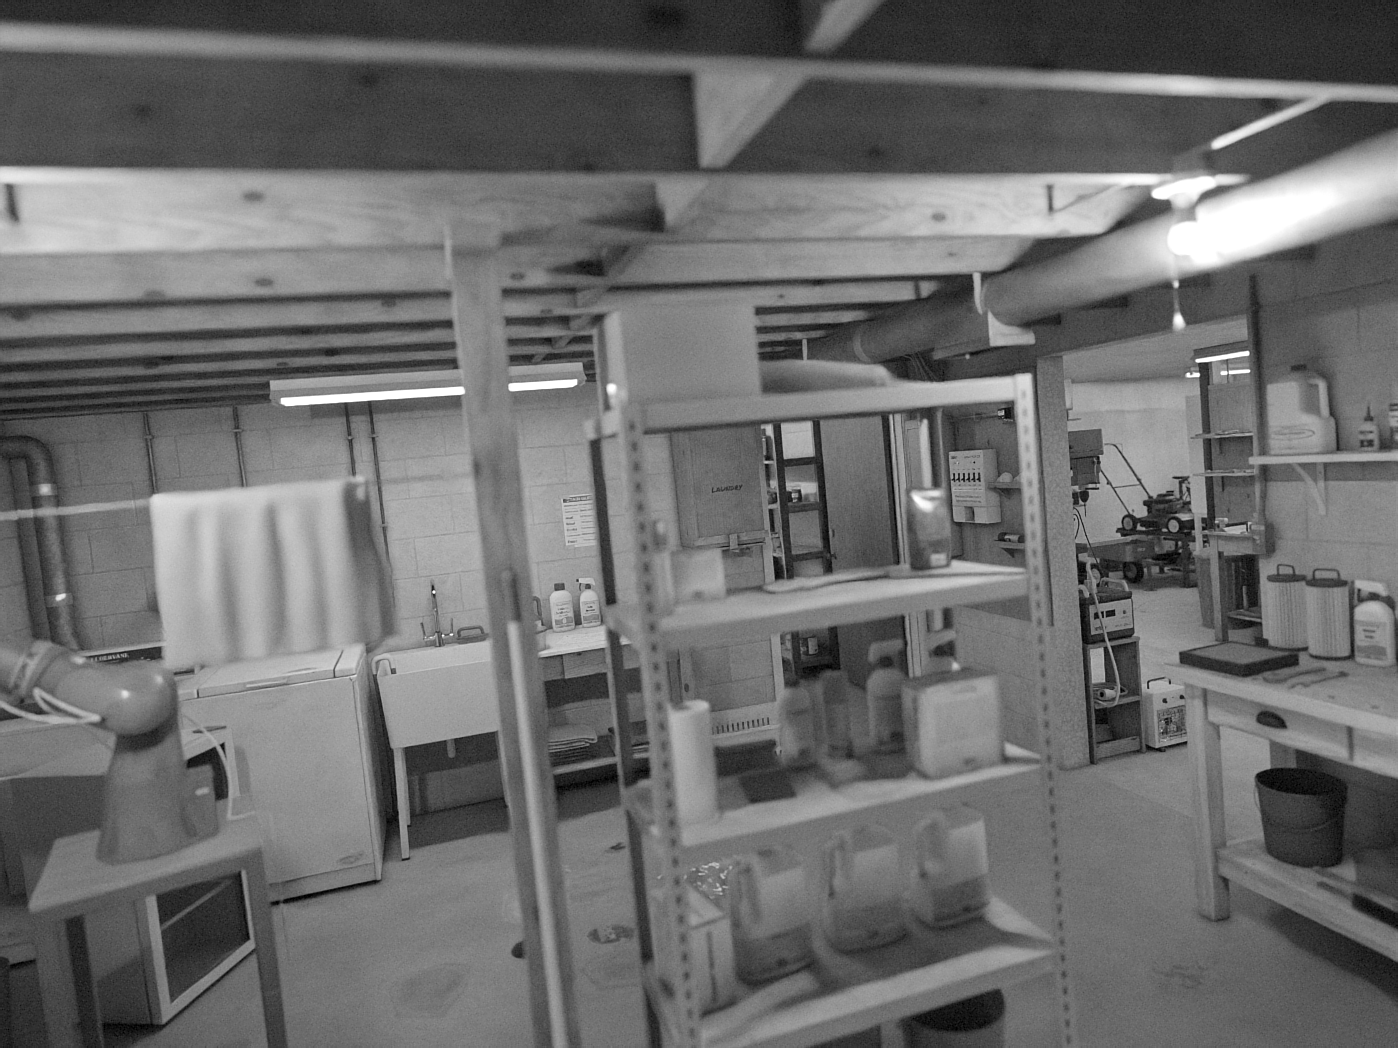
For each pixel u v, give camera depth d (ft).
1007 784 6.366
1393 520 9.094
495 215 5.746
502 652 5.629
